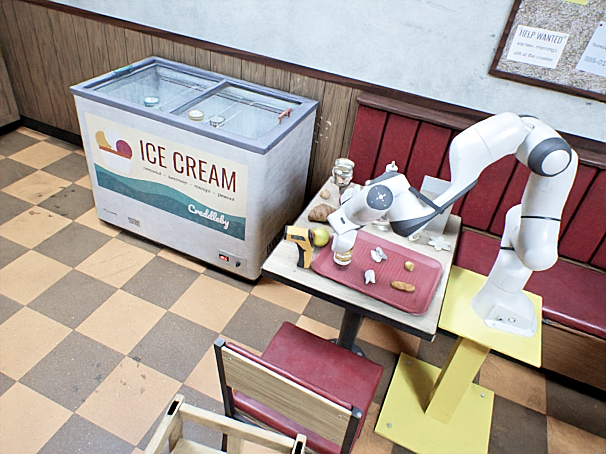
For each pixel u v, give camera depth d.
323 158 2.623
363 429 1.882
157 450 1.061
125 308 2.244
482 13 1.936
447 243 1.715
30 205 2.799
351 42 2.218
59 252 2.503
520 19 1.881
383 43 2.161
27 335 2.056
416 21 2.054
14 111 3.380
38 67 3.165
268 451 1.764
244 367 1.141
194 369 2.016
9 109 3.346
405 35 2.103
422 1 2.003
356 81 2.306
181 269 2.507
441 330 2.332
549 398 2.107
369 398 1.482
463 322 1.524
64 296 2.260
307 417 1.152
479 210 2.274
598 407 2.098
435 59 2.106
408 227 1.194
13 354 1.971
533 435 1.948
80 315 2.179
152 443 1.059
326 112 2.465
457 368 1.733
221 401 1.908
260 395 1.206
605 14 1.763
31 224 2.660
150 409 1.845
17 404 1.797
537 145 1.125
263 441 1.110
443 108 2.204
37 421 1.753
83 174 3.135
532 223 1.299
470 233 2.305
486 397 2.056
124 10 2.641
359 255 1.612
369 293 1.441
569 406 2.085
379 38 2.156
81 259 2.479
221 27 2.452
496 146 1.134
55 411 1.793
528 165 1.158
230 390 1.327
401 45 2.133
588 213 2.081
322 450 1.332
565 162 1.117
